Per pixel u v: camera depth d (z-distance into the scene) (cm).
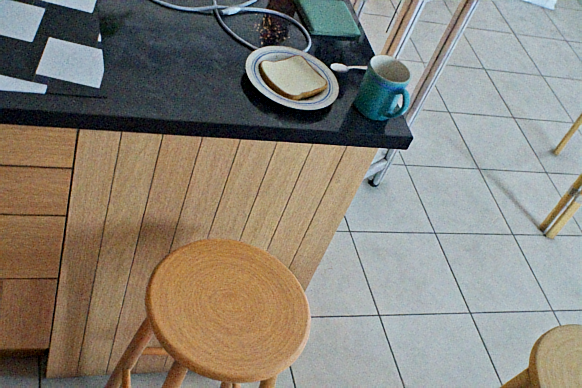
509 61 365.0
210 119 130.6
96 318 172.5
